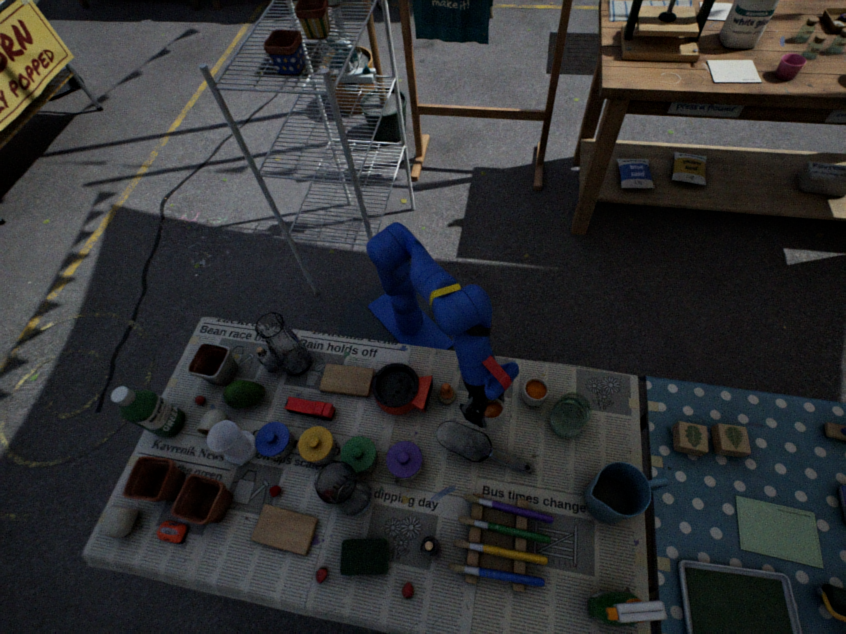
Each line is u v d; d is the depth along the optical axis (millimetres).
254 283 2263
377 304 1776
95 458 1854
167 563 985
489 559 941
